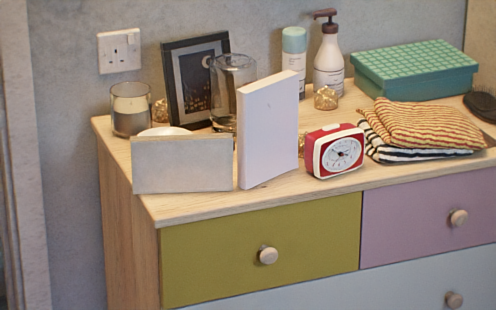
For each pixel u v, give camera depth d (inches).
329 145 87.07
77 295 105.09
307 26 101.65
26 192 98.33
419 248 93.37
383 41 104.92
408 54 101.99
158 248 85.92
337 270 91.46
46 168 98.79
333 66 99.12
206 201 85.40
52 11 93.22
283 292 90.55
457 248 94.74
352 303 93.38
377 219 90.71
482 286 97.41
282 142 87.85
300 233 88.75
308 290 91.31
